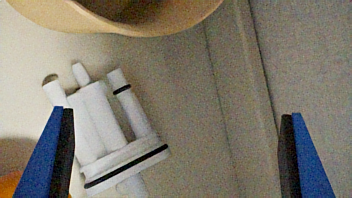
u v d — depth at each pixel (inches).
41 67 21.21
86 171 20.97
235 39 22.52
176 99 23.05
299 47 21.49
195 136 23.27
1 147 20.58
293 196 6.68
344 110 20.69
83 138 20.95
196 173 23.21
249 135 22.89
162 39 22.95
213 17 23.08
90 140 21.16
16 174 19.31
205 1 19.74
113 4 22.12
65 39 21.57
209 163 23.43
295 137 7.14
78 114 21.16
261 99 22.45
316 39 20.95
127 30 18.42
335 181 21.45
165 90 22.90
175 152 22.93
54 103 20.97
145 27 18.91
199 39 23.52
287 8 21.54
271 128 22.55
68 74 21.55
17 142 20.78
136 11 21.56
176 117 23.01
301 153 6.95
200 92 23.43
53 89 20.93
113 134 21.26
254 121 22.60
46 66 21.28
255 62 22.43
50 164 6.75
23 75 20.96
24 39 21.03
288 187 6.84
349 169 20.97
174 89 23.04
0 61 20.70
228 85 23.17
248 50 22.35
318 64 21.08
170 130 22.90
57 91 20.95
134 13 21.50
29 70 21.05
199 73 23.46
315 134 21.68
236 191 23.81
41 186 6.54
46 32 21.33
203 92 23.48
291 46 21.72
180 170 22.97
